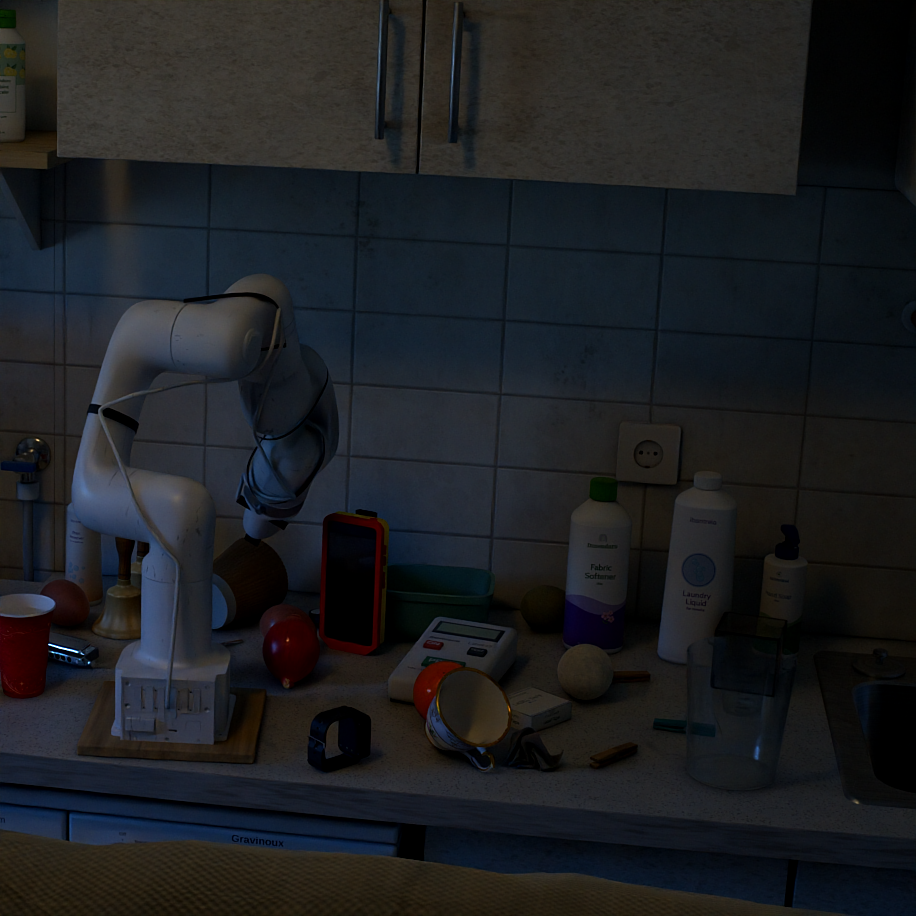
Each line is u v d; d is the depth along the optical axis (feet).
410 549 8.817
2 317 8.866
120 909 0.691
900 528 8.433
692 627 8.143
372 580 8.106
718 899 0.735
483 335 8.529
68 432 8.947
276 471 7.803
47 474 9.013
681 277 8.329
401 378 8.634
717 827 6.723
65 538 9.075
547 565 8.731
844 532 8.478
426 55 7.265
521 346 8.513
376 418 8.696
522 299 8.463
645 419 8.501
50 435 8.965
